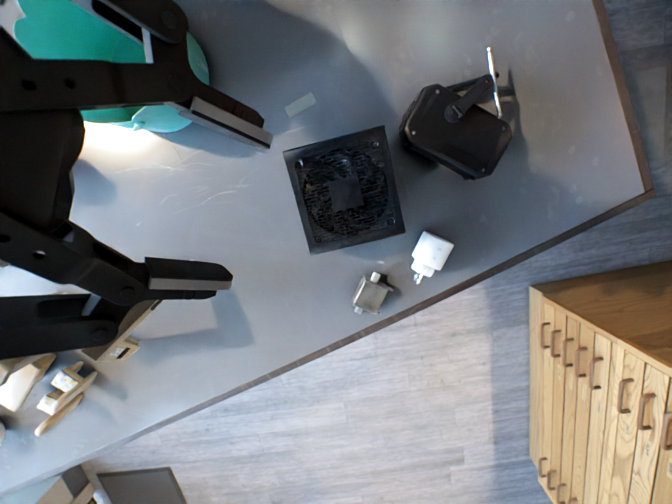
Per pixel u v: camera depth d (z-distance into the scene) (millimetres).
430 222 462
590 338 1003
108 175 453
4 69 65
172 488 1754
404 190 451
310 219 380
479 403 1560
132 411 566
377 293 462
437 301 495
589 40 394
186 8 394
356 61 408
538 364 1411
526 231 463
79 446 593
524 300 1407
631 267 1353
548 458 1391
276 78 415
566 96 413
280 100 422
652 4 1090
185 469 1720
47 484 1572
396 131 430
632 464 900
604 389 972
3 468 616
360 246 474
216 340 522
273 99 422
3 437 567
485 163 388
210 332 518
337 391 1554
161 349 529
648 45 1126
